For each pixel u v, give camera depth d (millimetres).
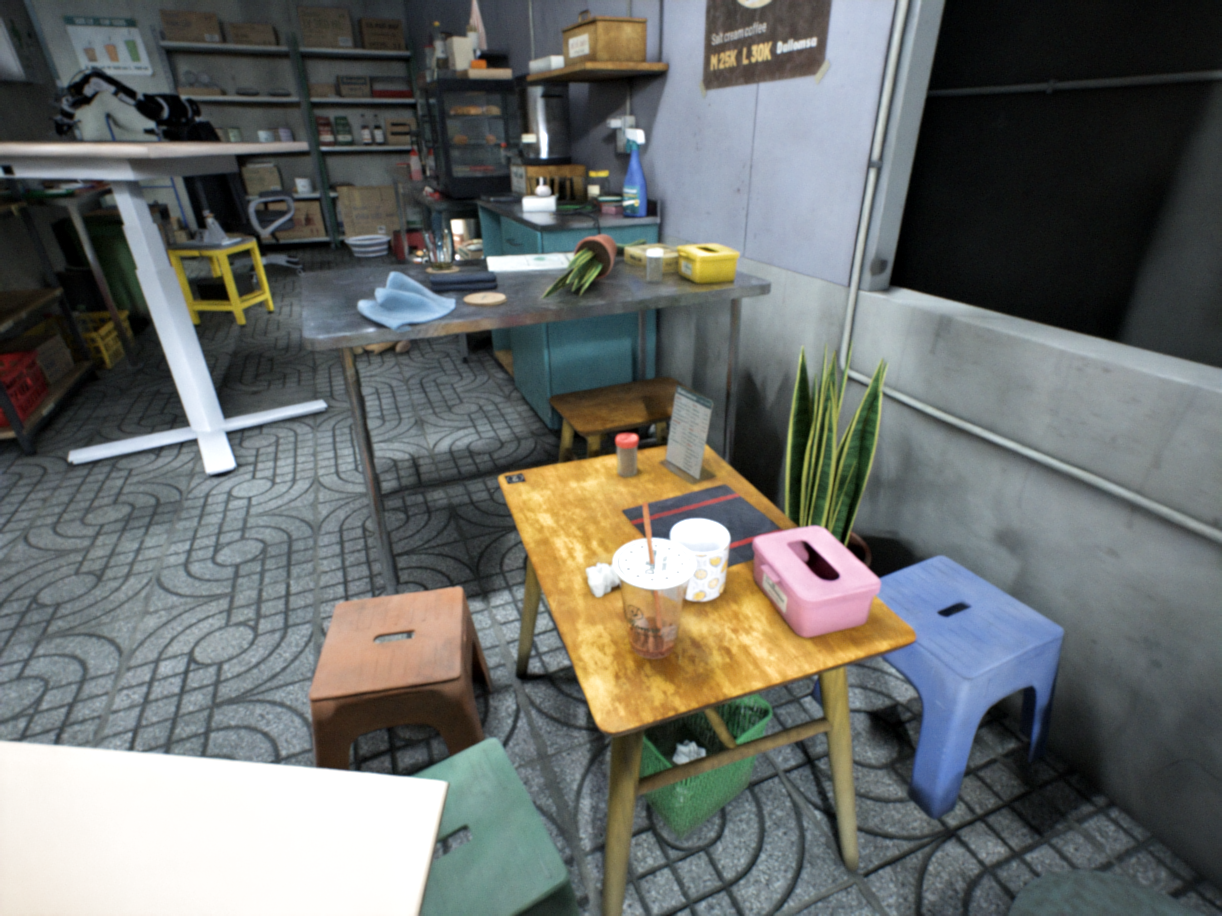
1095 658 1126
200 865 331
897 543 1504
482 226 2951
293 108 6253
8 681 1442
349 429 2604
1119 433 1021
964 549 1333
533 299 1435
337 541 1896
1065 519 1126
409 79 6256
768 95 1633
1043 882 1013
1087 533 1096
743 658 784
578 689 1385
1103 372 1026
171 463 2358
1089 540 1096
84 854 338
